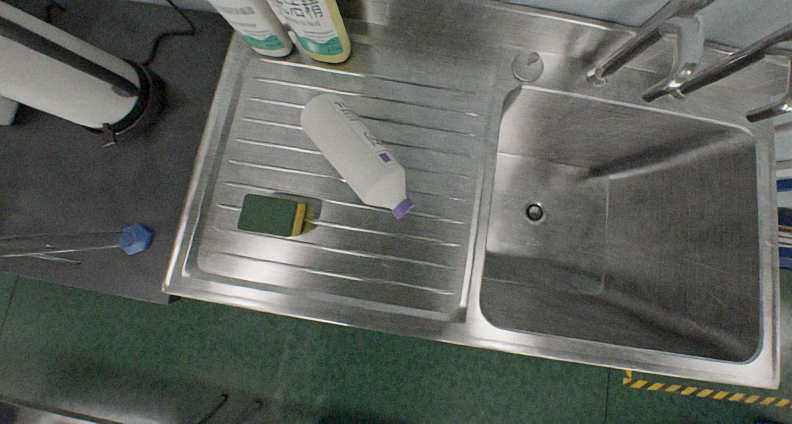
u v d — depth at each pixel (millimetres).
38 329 1117
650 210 515
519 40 355
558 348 316
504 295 480
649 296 487
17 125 375
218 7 279
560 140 516
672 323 430
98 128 346
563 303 491
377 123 355
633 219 551
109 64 320
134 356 1116
